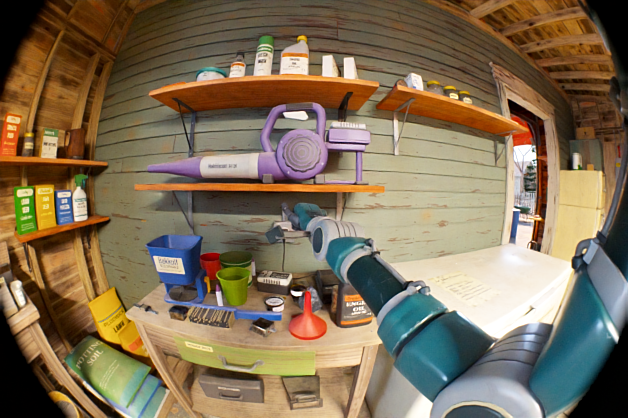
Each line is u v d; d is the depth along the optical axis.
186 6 0.787
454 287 0.588
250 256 0.777
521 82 0.985
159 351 0.456
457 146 0.993
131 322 0.725
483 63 0.985
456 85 0.967
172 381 0.448
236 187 0.601
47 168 0.415
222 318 0.486
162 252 0.505
